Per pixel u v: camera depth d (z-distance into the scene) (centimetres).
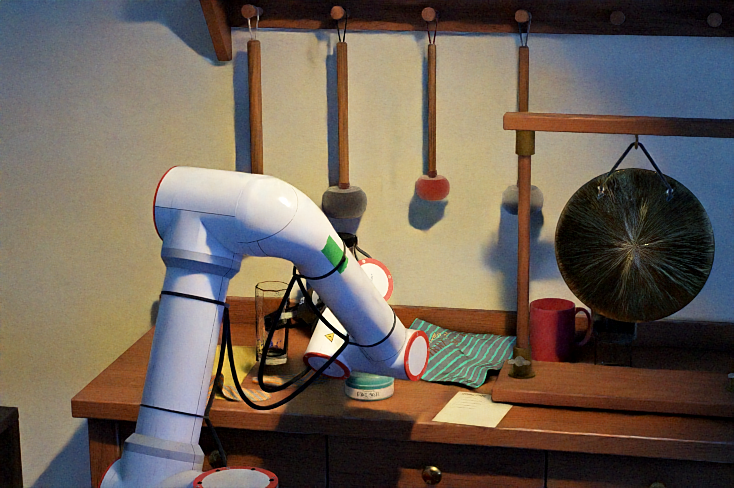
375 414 298.7
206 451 307.5
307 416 299.1
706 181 324.9
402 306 340.5
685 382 303.5
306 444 303.1
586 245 299.8
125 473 254.9
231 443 306.1
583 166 329.2
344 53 326.9
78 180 351.7
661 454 287.3
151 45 341.5
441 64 330.2
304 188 342.0
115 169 349.5
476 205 335.4
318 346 287.1
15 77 349.2
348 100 335.8
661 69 321.7
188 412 255.9
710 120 289.8
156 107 344.4
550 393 299.5
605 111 325.8
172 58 341.3
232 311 347.7
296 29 334.6
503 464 296.2
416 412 299.4
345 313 269.4
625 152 294.4
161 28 340.3
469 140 332.6
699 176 325.0
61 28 344.6
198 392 256.9
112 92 345.6
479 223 336.2
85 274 356.5
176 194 258.4
